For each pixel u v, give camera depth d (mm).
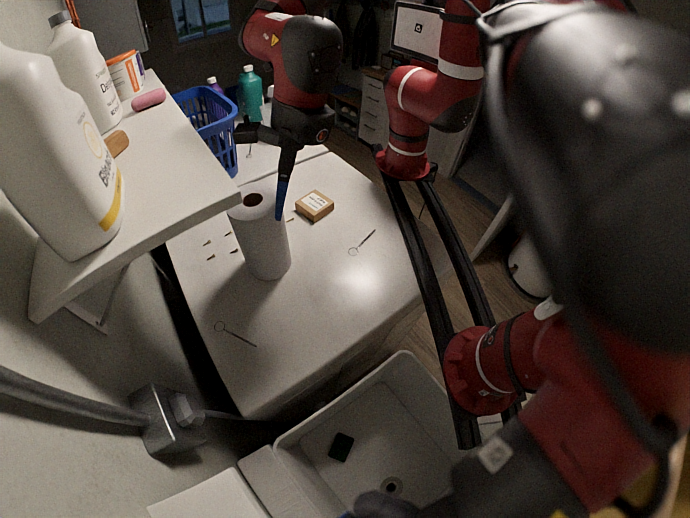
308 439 833
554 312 278
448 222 770
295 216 827
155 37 2138
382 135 2480
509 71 85
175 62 2556
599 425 62
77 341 259
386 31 2064
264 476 508
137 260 716
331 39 265
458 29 347
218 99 878
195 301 651
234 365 561
